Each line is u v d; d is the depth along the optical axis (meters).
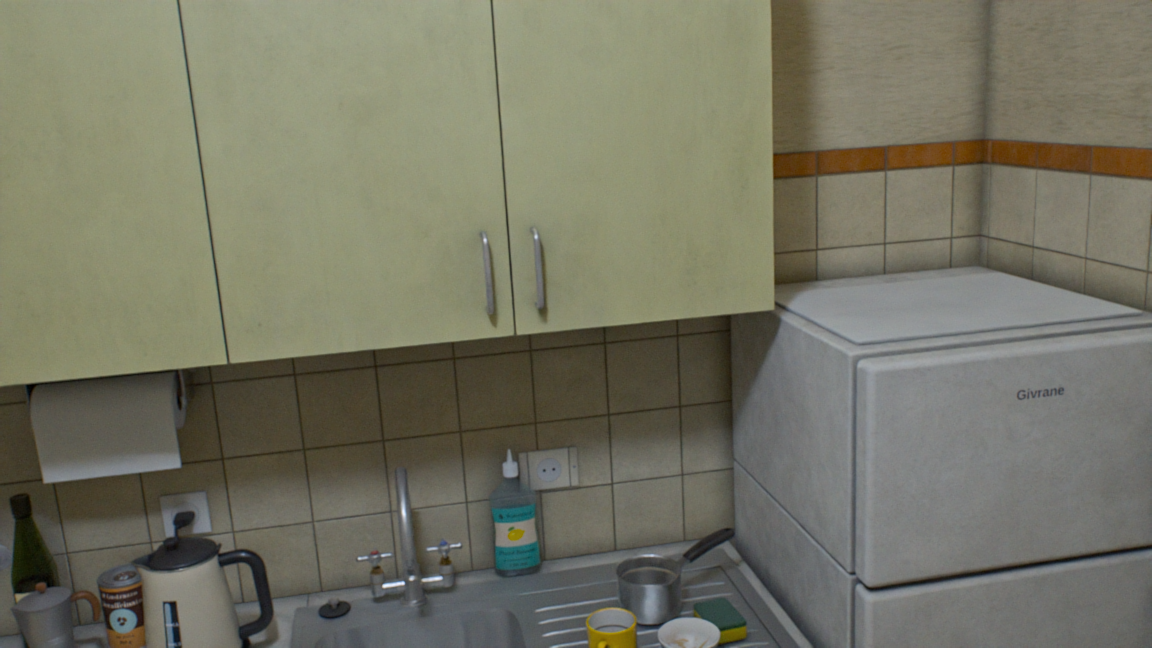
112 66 1.419
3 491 1.827
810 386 1.642
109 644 1.812
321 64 1.472
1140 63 1.617
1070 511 1.545
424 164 1.531
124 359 1.506
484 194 1.558
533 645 1.744
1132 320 1.579
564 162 1.572
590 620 1.644
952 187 2.066
